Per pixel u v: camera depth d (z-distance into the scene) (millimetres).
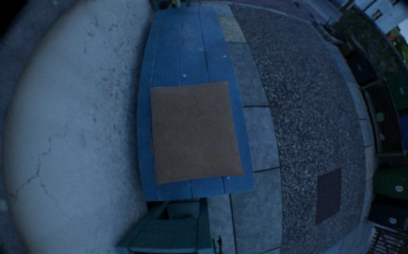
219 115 415
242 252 840
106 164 323
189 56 481
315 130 1022
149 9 526
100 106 305
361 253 995
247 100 970
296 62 1096
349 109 1138
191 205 710
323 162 1001
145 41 600
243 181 451
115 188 345
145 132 433
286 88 1031
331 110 1081
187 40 491
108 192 304
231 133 423
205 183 438
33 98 82
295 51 1123
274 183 927
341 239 956
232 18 1089
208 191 436
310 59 1141
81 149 226
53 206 112
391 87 676
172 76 464
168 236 308
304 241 907
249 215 882
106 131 339
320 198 962
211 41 503
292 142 979
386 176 868
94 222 208
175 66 470
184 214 699
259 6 1210
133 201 435
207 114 406
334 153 1029
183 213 699
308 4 1592
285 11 1282
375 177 1066
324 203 963
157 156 393
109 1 170
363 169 1085
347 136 1081
